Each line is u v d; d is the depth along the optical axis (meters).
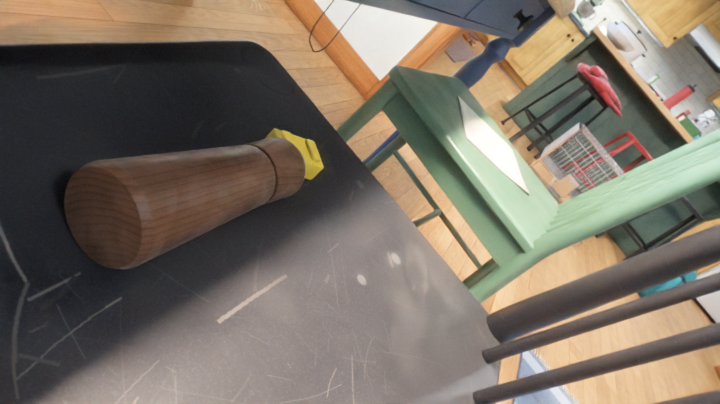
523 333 0.504
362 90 1.964
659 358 0.349
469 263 1.743
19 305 0.213
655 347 0.348
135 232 0.226
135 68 0.360
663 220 3.995
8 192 0.239
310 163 0.418
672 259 0.428
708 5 5.064
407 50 1.858
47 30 0.962
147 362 0.237
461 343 0.458
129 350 0.234
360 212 0.469
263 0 1.834
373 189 0.518
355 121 0.922
